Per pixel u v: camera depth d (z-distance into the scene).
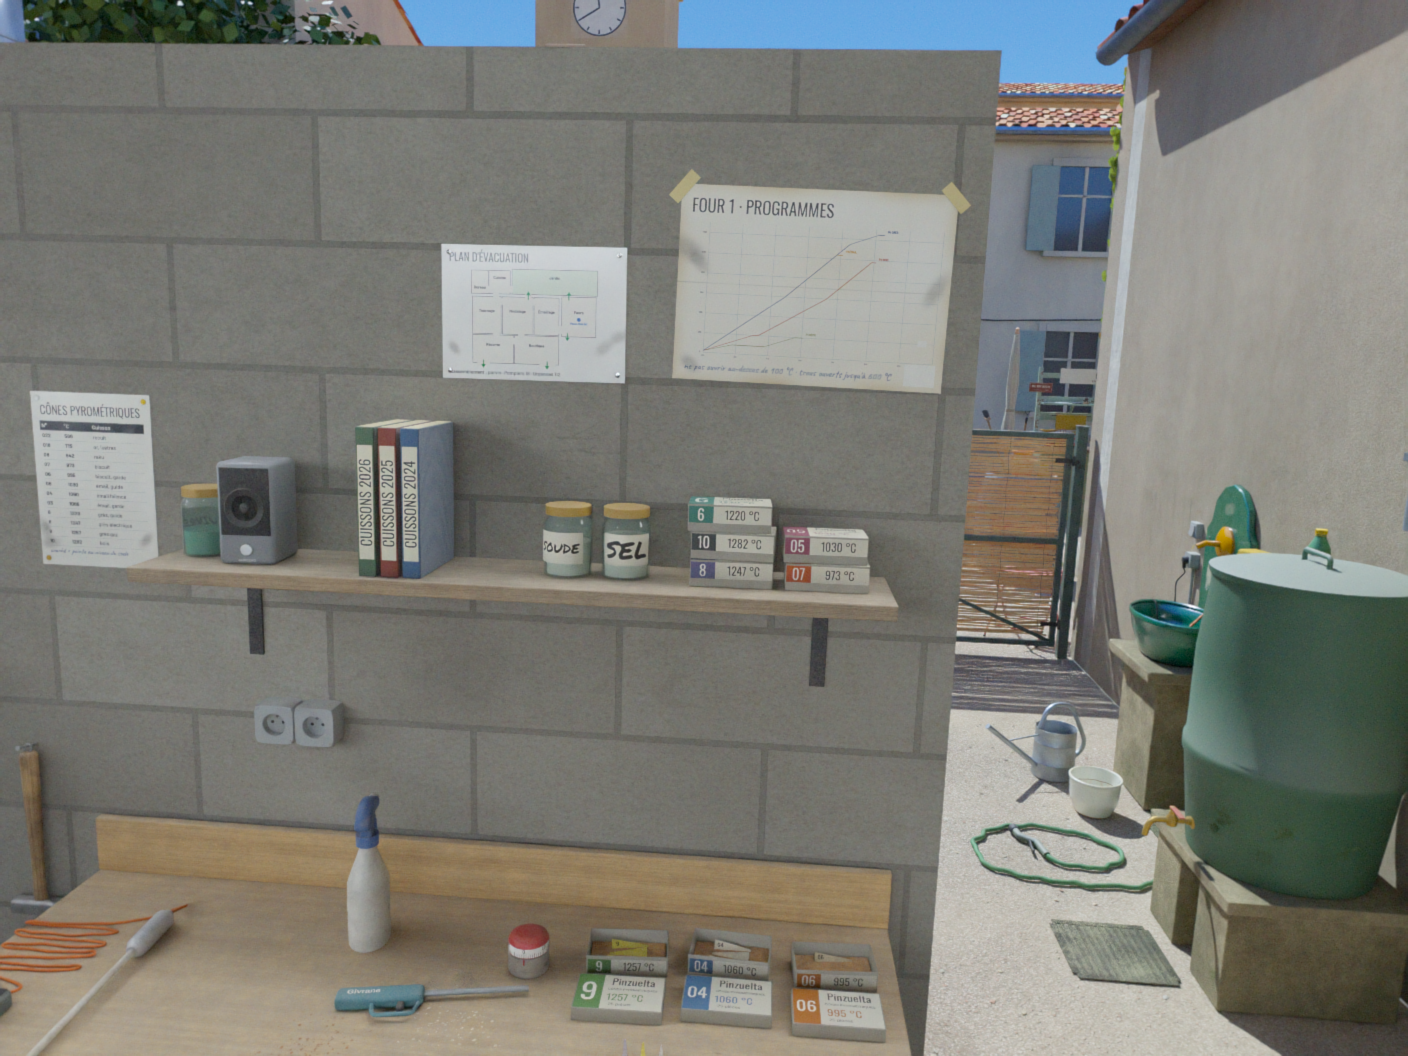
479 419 1.632
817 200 1.531
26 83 1.605
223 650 1.737
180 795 1.790
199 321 1.645
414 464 1.473
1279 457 3.881
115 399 1.678
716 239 1.553
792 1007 1.448
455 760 1.734
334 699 1.735
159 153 1.605
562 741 1.712
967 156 1.503
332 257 1.609
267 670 1.736
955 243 1.525
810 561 1.498
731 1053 1.378
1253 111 4.230
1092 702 5.581
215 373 1.657
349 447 1.658
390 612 1.700
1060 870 3.719
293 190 1.597
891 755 1.666
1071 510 6.218
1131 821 4.135
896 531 1.604
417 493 1.480
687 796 1.709
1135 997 2.985
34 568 1.742
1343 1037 2.835
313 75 1.565
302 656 1.727
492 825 1.748
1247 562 3.003
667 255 1.564
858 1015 1.434
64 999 1.446
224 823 1.775
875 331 1.556
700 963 1.543
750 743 1.684
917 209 1.521
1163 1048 2.766
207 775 1.779
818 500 1.607
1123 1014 2.905
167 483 1.696
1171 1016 2.903
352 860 1.751
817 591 1.502
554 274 1.582
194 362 1.657
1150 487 5.195
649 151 1.541
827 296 1.553
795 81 1.506
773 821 1.703
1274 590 2.793
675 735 1.693
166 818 1.787
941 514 1.594
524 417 1.625
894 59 1.490
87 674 1.767
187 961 1.542
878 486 1.595
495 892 1.738
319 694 1.736
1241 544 4.085
